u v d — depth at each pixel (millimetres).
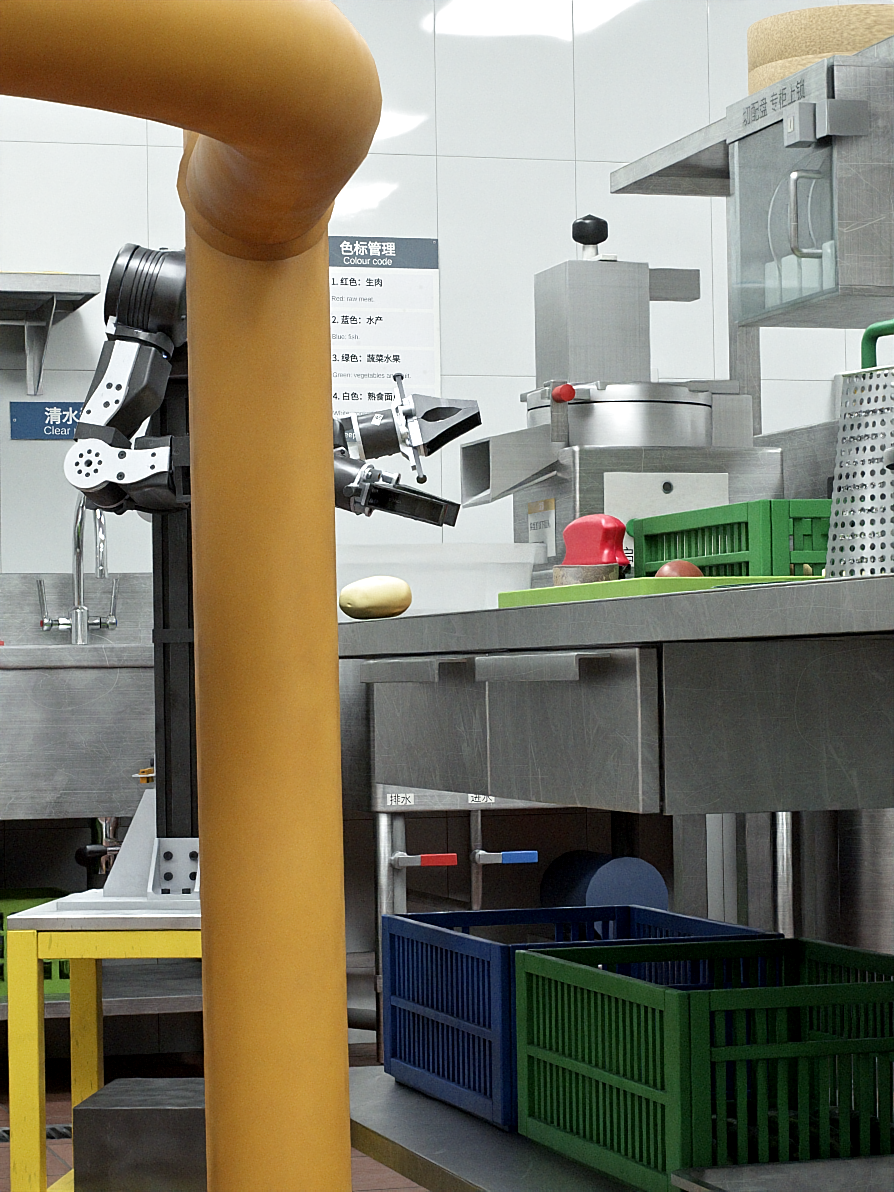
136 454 3324
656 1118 3052
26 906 5393
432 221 6182
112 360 3374
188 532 3549
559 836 6220
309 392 1649
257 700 1631
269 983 1627
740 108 3607
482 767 3063
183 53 1229
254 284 1638
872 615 2139
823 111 3344
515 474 3883
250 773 1631
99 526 5633
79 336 5968
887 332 2711
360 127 1394
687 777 2630
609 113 6298
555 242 6256
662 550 3586
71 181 5973
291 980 1629
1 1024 5884
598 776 2725
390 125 6163
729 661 2644
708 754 2636
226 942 1635
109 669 5269
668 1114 2989
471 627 3068
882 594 2122
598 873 5785
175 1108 3430
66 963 5522
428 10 6193
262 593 1633
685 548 3508
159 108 1252
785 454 4074
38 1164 3383
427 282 6169
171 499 3346
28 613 5901
